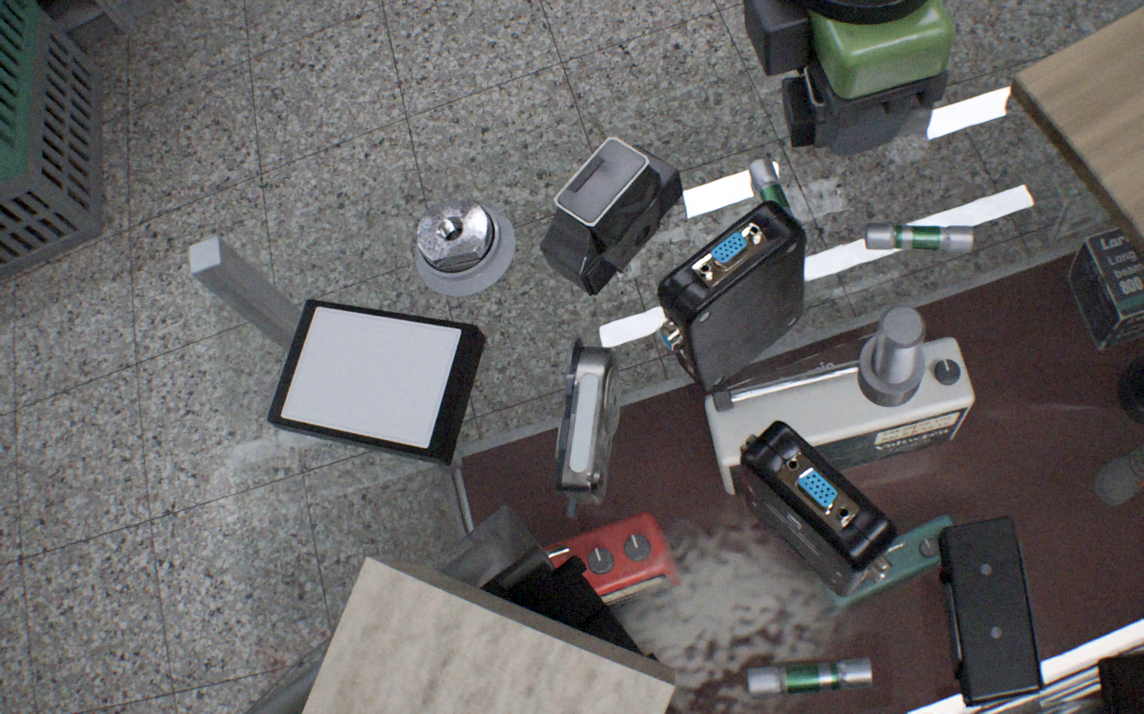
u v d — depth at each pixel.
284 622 1.454
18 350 1.776
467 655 0.274
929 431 0.629
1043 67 0.473
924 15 0.373
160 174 1.858
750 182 1.573
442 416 0.472
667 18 1.735
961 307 0.951
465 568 0.347
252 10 1.980
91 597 1.539
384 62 1.836
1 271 1.829
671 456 0.959
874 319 0.969
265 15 1.964
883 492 0.901
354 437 0.478
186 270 1.751
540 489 0.974
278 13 1.957
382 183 1.726
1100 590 0.818
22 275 1.847
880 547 0.332
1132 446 0.860
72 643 1.513
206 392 1.641
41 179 1.650
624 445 0.973
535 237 1.617
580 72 1.727
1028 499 0.866
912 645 0.841
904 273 1.459
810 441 0.602
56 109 1.774
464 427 1.516
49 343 1.763
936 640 0.838
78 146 1.828
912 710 0.819
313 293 1.669
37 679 1.501
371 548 1.472
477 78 1.771
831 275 1.484
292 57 1.897
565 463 0.432
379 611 0.280
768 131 1.602
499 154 1.696
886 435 0.616
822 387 0.611
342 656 0.278
